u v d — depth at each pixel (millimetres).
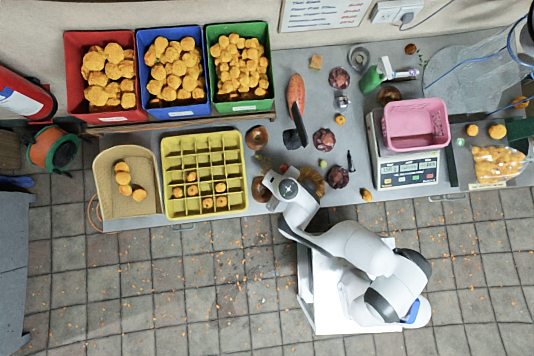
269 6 1213
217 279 2200
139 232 2205
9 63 1458
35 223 2176
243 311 2187
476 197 2364
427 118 1425
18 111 1489
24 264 2039
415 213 2326
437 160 1441
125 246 2190
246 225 2248
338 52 1553
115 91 1271
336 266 1591
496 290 2300
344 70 1533
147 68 1319
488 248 2328
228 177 1457
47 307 2127
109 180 1416
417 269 940
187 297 2177
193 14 1211
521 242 2346
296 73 1441
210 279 2197
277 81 1521
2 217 1911
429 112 1423
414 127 1417
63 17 1172
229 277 2206
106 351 2116
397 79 1542
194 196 1439
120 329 2134
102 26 1231
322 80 1534
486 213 2355
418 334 2237
